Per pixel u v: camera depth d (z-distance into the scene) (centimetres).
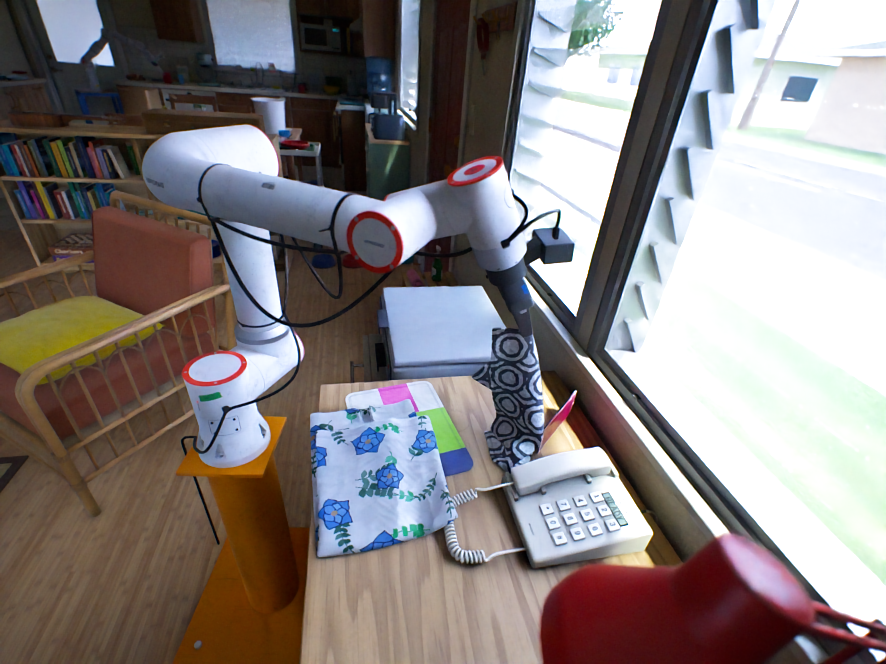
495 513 76.1
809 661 50.5
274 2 557.6
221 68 579.9
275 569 116.9
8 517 146.0
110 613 124.2
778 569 23.2
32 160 257.0
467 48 184.1
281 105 371.7
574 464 75.7
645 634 24.1
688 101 70.4
